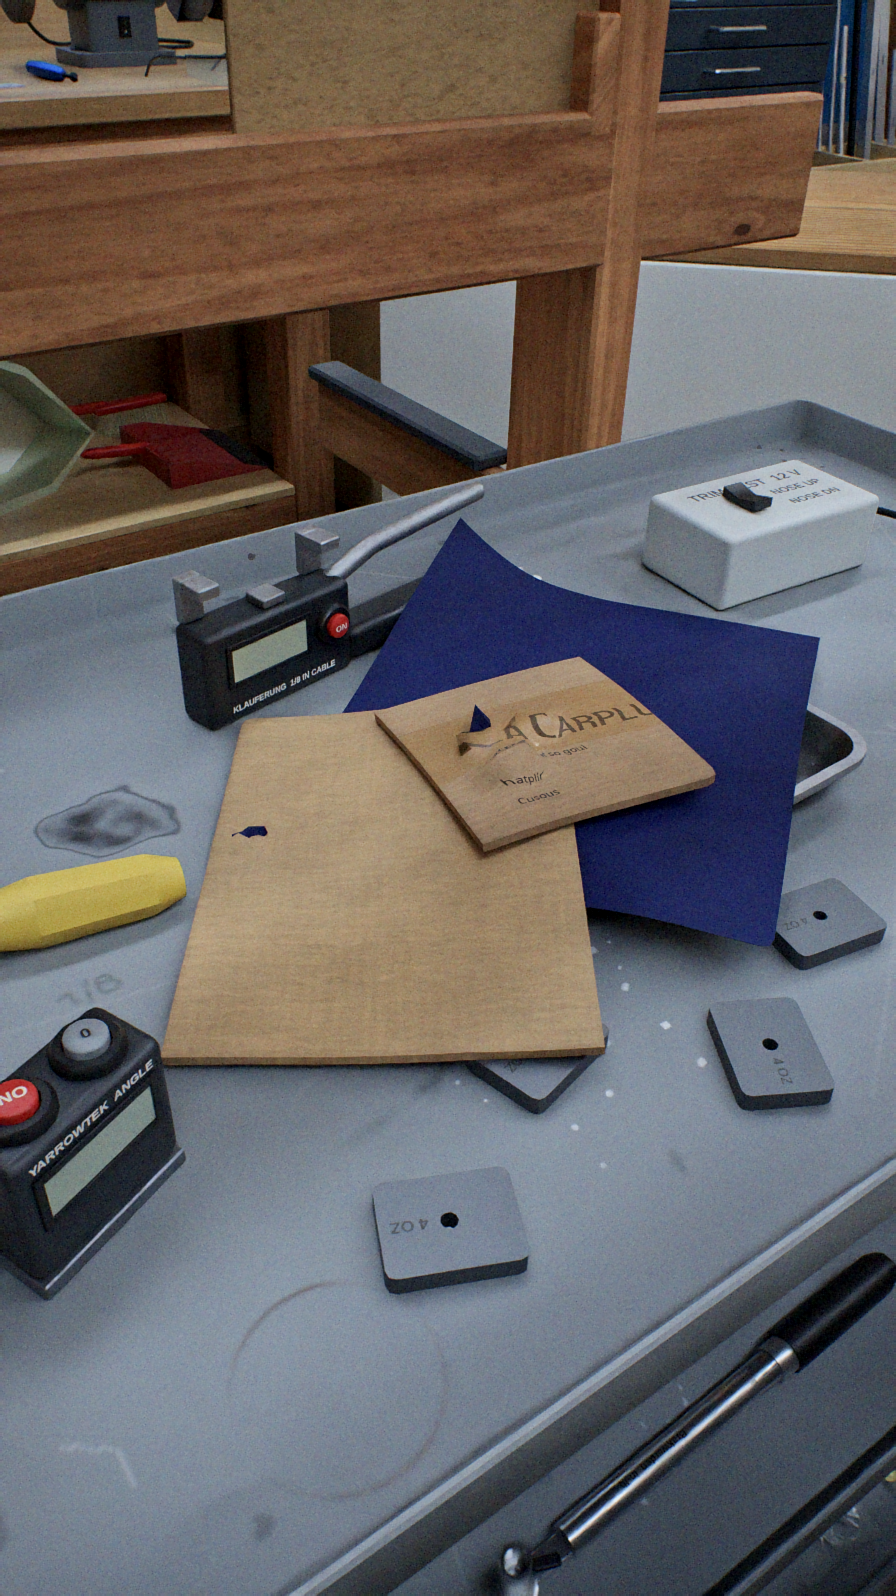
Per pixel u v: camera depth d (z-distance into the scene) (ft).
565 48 2.305
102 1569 0.935
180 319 2.076
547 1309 1.117
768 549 2.201
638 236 2.553
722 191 2.623
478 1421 1.033
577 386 2.717
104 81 6.027
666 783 1.598
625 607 2.223
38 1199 1.041
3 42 7.340
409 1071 1.339
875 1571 2.876
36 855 1.620
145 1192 1.189
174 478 7.497
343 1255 1.156
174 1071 1.331
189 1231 1.172
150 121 5.942
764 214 2.727
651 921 1.546
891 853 1.669
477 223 2.315
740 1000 1.404
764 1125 1.291
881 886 1.612
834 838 1.693
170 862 1.518
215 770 1.787
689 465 2.784
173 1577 0.932
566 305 2.659
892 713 1.960
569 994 1.372
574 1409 0.954
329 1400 1.044
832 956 1.492
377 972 1.416
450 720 1.764
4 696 1.935
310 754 1.780
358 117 2.141
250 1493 0.982
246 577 2.248
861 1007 1.434
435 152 2.191
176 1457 1.003
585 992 1.372
